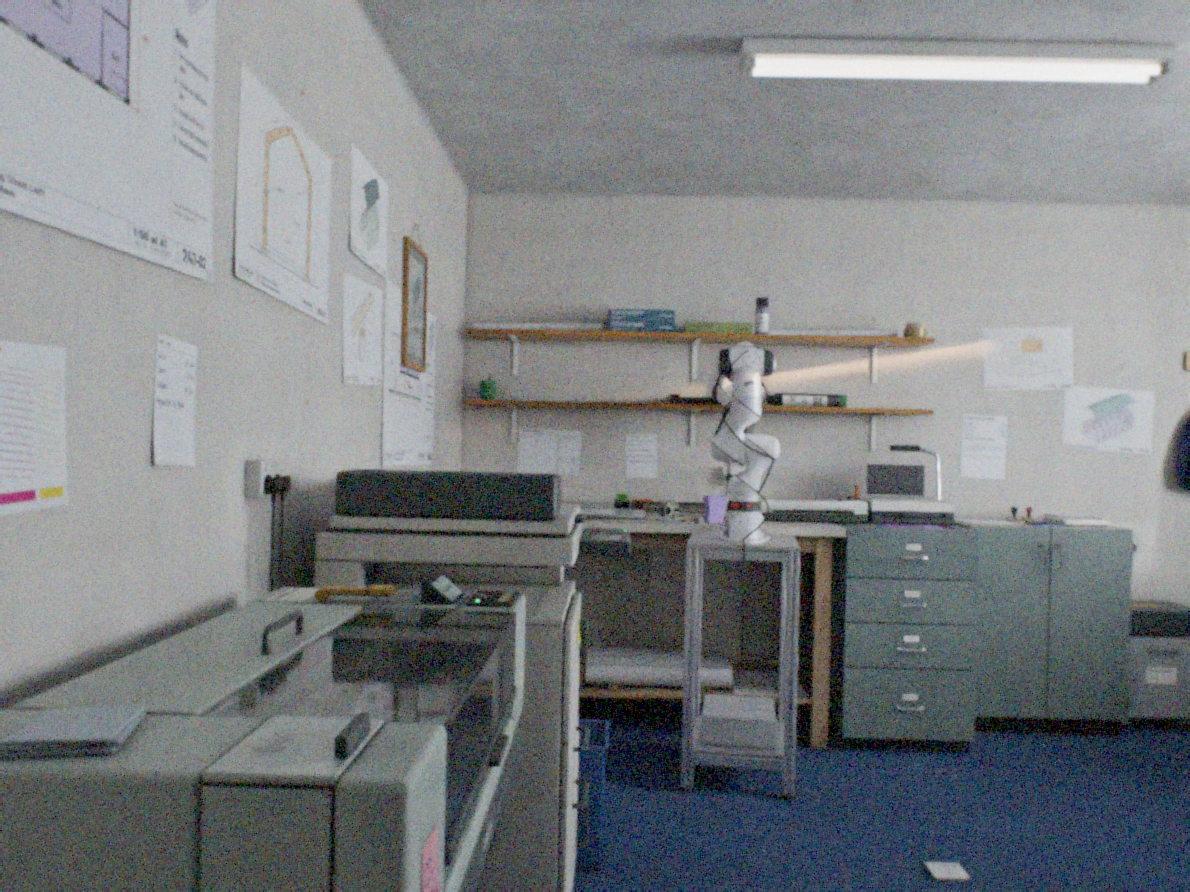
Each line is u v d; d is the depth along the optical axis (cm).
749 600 457.1
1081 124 345.0
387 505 207.4
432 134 371.3
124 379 144.6
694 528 385.7
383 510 207.4
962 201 454.3
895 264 455.9
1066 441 453.0
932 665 384.0
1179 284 452.4
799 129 358.5
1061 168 399.1
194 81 165.4
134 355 147.5
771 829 306.6
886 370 455.8
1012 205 454.5
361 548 207.5
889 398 455.8
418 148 348.6
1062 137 359.8
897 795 339.1
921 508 409.6
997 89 313.7
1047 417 453.8
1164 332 452.5
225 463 182.9
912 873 276.7
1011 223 454.6
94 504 137.0
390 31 280.0
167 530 159.7
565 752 206.4
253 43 191.6
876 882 270.5
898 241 455.9
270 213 202.6
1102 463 453.0
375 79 286.2
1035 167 398.7
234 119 183.2
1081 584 411.2
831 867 279.6
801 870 277.2
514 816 206.4
